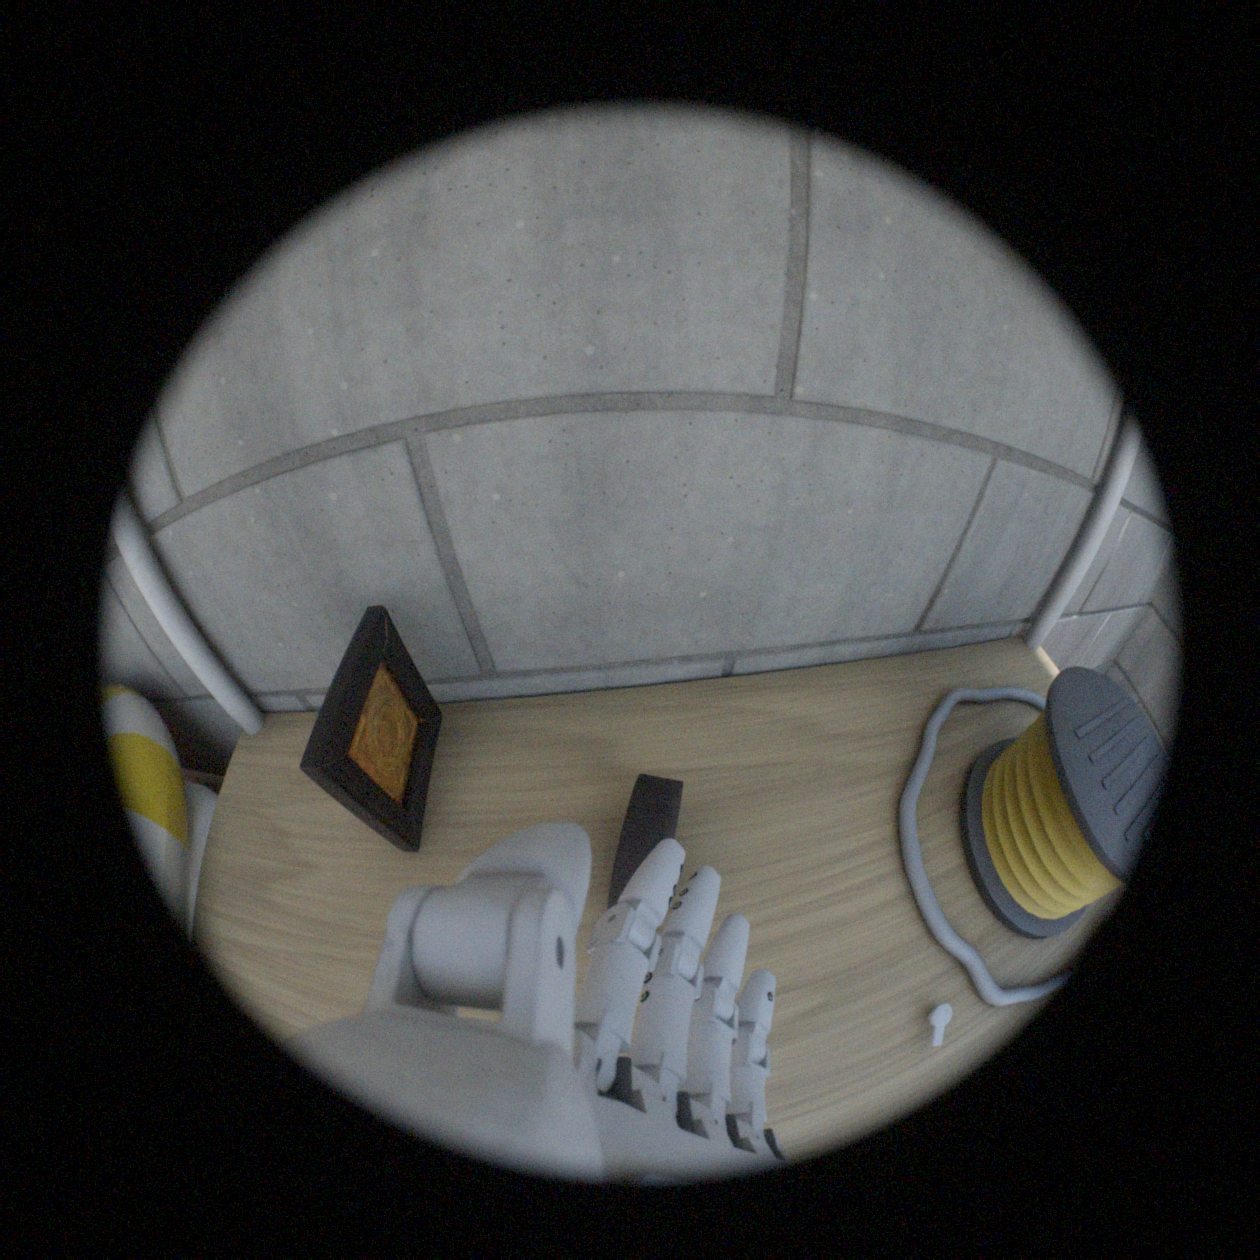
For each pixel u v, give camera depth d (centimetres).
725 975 9.9
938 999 15.2
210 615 22.1
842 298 15.2
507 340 15.8
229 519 17.8
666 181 10.8
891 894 21.2
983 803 23.4
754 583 28.6
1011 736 29.2
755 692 33.8
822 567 28.4
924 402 19.5
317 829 23.4
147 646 22.0
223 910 16.3
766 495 23.7
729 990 9.7
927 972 16.8
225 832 21.1
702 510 24.0
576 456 20.6
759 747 30.0
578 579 26.4
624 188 11.0
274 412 14.6
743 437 20.9
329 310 12.0
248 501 17.5
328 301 11.7
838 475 23.1
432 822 25.1
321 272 10.3
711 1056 7.0
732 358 17.8
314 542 20.8
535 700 33.0
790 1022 16.2
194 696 28.3
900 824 24.2
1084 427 19.2
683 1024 7.3
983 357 16.7
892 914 20.2
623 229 12.6
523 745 30.0
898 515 25.7
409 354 15.1
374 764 21.0
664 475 22.1
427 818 25.3
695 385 18.7
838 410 20.4
